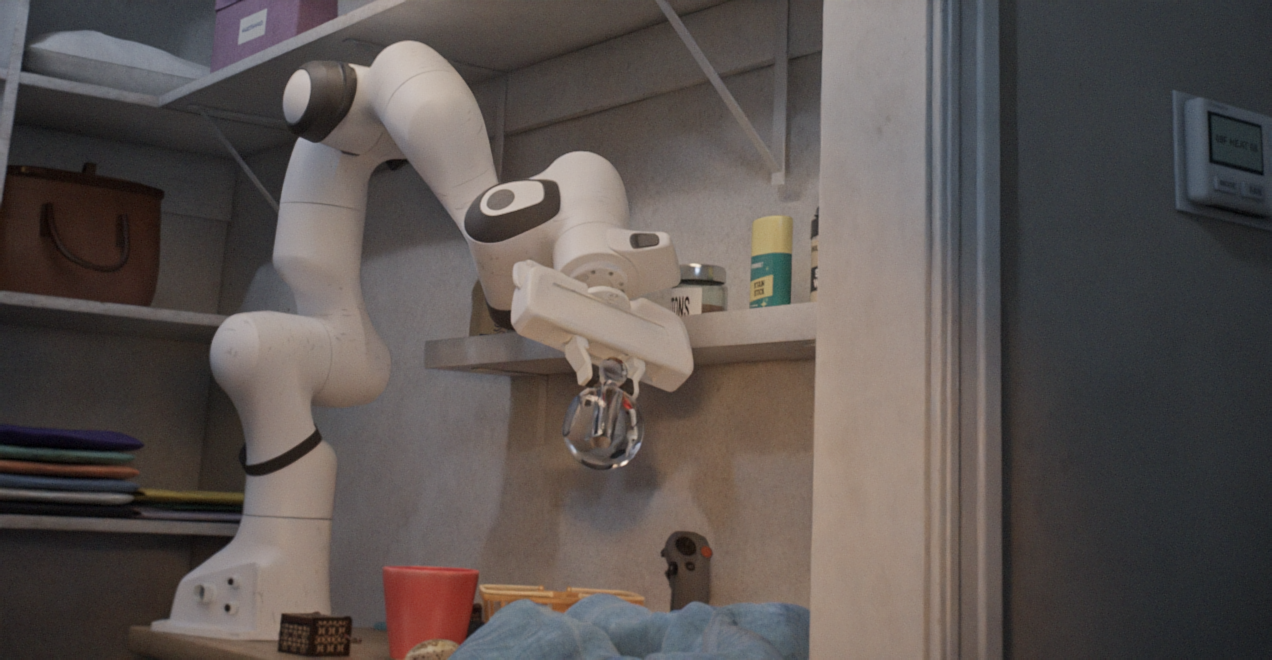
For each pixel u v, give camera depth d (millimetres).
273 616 2042
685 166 2124
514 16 2199
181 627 2061
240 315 2113
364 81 2114
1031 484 1350
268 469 2093
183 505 2758
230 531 2775
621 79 2242
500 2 2141
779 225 1830
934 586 1261
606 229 1806
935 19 1374
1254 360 1546
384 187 2778
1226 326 1531
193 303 3171
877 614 1295
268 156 3136
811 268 1747
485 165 2029
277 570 2061
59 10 3122
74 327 2980
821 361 1399
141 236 2946
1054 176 1432
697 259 2068
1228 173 1531
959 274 1329
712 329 1799
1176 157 1527
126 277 2910
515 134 2473
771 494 1880
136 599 3013
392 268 2702
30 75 2718
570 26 2232
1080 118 1465
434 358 2264
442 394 2501
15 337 2973
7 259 2798
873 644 1293
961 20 1383
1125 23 1525
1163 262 1495
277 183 3079
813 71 1959
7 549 2903
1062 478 1372
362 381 2192
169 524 2719
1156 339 1471
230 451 3024
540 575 2211
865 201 1392
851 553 1330
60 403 2997
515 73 2468
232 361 2079
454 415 2462
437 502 2455
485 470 2366
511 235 1827
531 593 1769
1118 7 1523
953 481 1282
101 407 3038
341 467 2715
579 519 2164
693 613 1508
